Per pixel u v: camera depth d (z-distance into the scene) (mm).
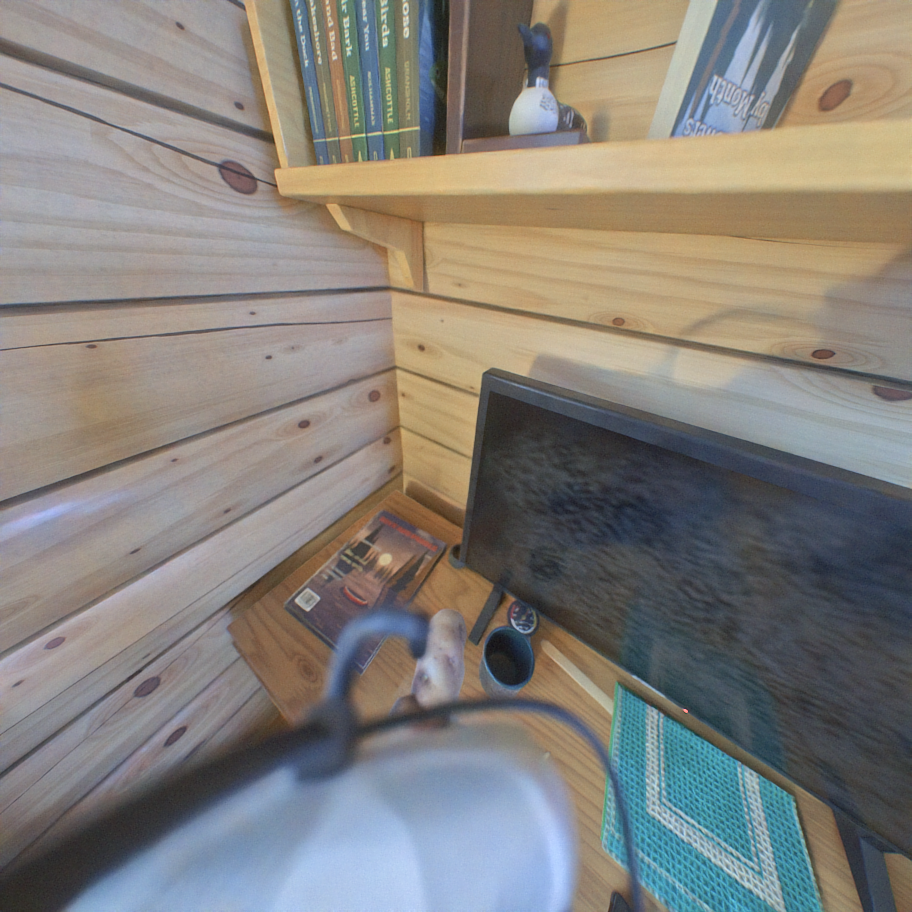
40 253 243
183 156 290
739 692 338
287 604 526
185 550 442
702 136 142
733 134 136
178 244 307
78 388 283
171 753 530
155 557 402
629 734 418
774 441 346
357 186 260
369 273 525
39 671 339
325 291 487
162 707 481
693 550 289
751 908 310
